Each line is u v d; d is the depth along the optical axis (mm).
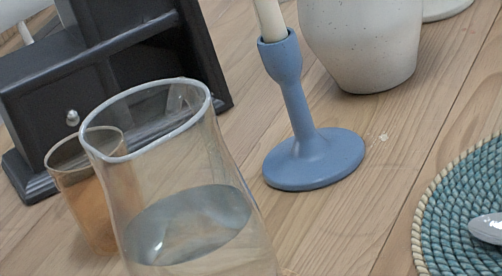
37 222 1067
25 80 1066
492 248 821
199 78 1151
